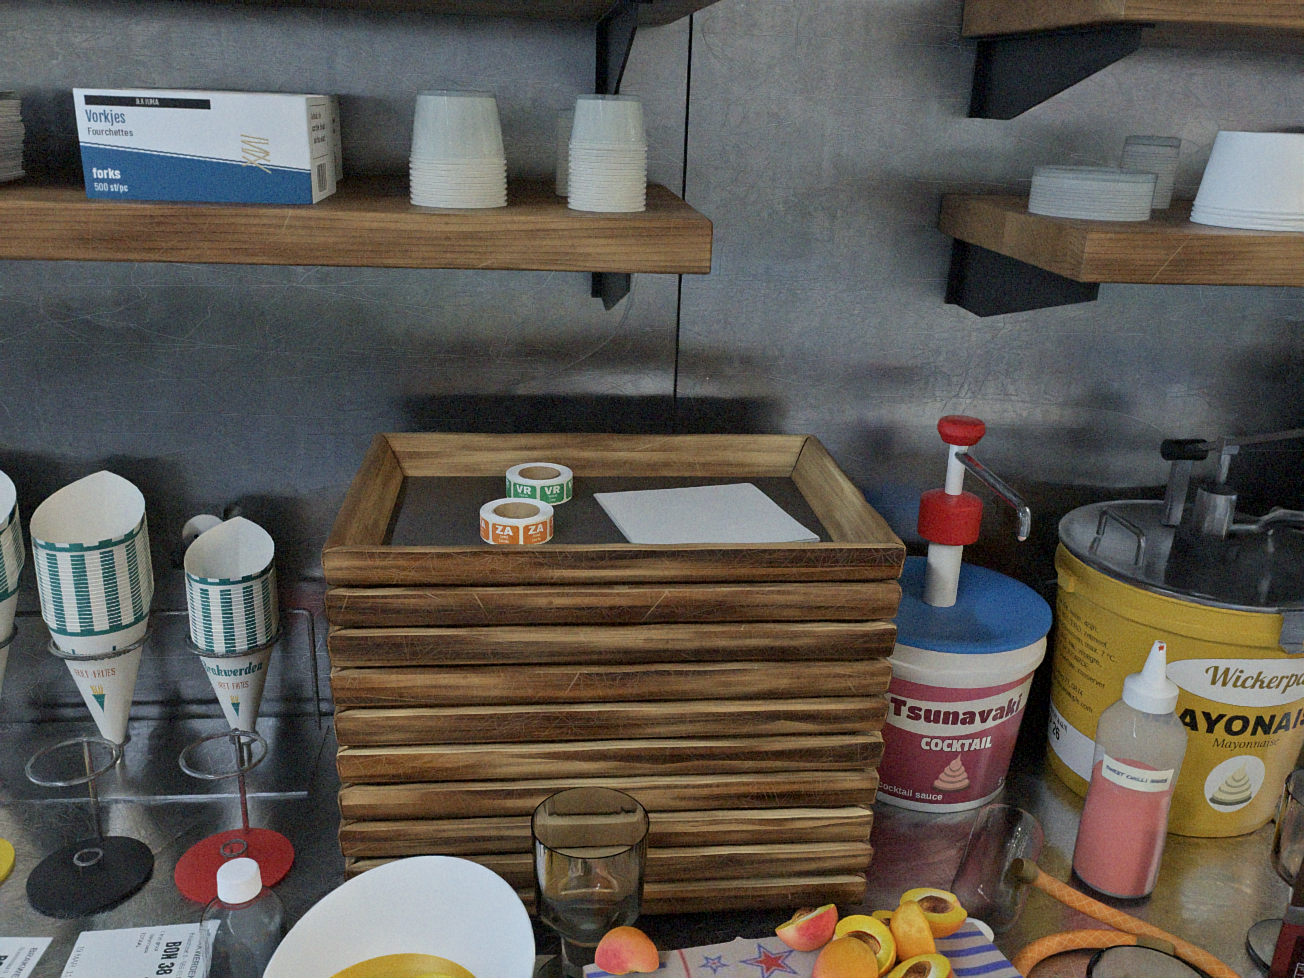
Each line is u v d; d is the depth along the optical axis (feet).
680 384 3.990
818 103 3.721
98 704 3.744
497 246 2.705
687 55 3.628
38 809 3.652
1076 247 2.908
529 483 3.403
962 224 3.674
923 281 3.960
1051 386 4.144
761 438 3.791
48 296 3.662
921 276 3.954
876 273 3.933
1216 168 3.108
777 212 3.825
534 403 3.955
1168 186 3.583
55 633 3.605
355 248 2.672
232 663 3.707
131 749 3.972
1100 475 4.287
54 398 3.772
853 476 4.178
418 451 3.655
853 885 3.249
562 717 2.965
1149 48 3.777
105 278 3.663
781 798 3.128
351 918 2.872
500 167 2.826
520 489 3.420
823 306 3.951
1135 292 4.058
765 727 3.049
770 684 2.999
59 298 3.668
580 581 2.850
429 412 3.926
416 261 2.697
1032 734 4.319
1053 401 4.165
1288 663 3.474
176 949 3.087
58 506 3.711
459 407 3.931
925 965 2.536
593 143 2.785
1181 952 3.184
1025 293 3.419
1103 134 3.857
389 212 2.658
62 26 3.409
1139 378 4.171
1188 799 3.689
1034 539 4.348
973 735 3.695
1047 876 3.207
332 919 2.848
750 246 3.854
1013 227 3.287
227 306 3.733
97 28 3.421
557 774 3.028
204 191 2.716
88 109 2.630
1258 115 3.893
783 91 3.697
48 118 3.488
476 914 2.874
